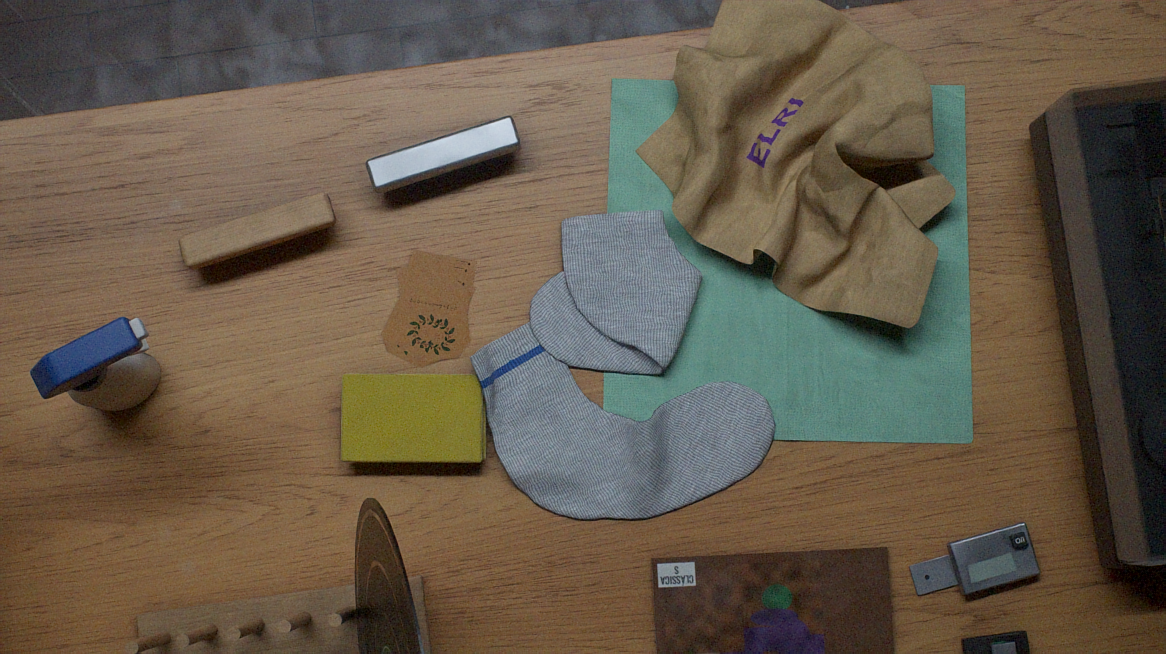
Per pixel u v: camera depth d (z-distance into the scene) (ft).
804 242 4.938
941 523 4.895
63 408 4.911
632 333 4.898
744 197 4.954
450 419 4.841
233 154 4.978
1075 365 4.793
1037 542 4.892
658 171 4.972
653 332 4.883
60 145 4.977
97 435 4.904
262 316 4.937
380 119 4.989
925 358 4.933
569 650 4.858
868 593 4.856
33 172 4.970
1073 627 4.871
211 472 4.897
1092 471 4.770
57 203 4.962
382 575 4.277
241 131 4.984
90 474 4.895
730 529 4.890
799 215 4.935
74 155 4.975
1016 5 5.028
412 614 3.938
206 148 4.979
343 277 4.948
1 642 4.852
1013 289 4.955
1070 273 4.740
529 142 4.985
